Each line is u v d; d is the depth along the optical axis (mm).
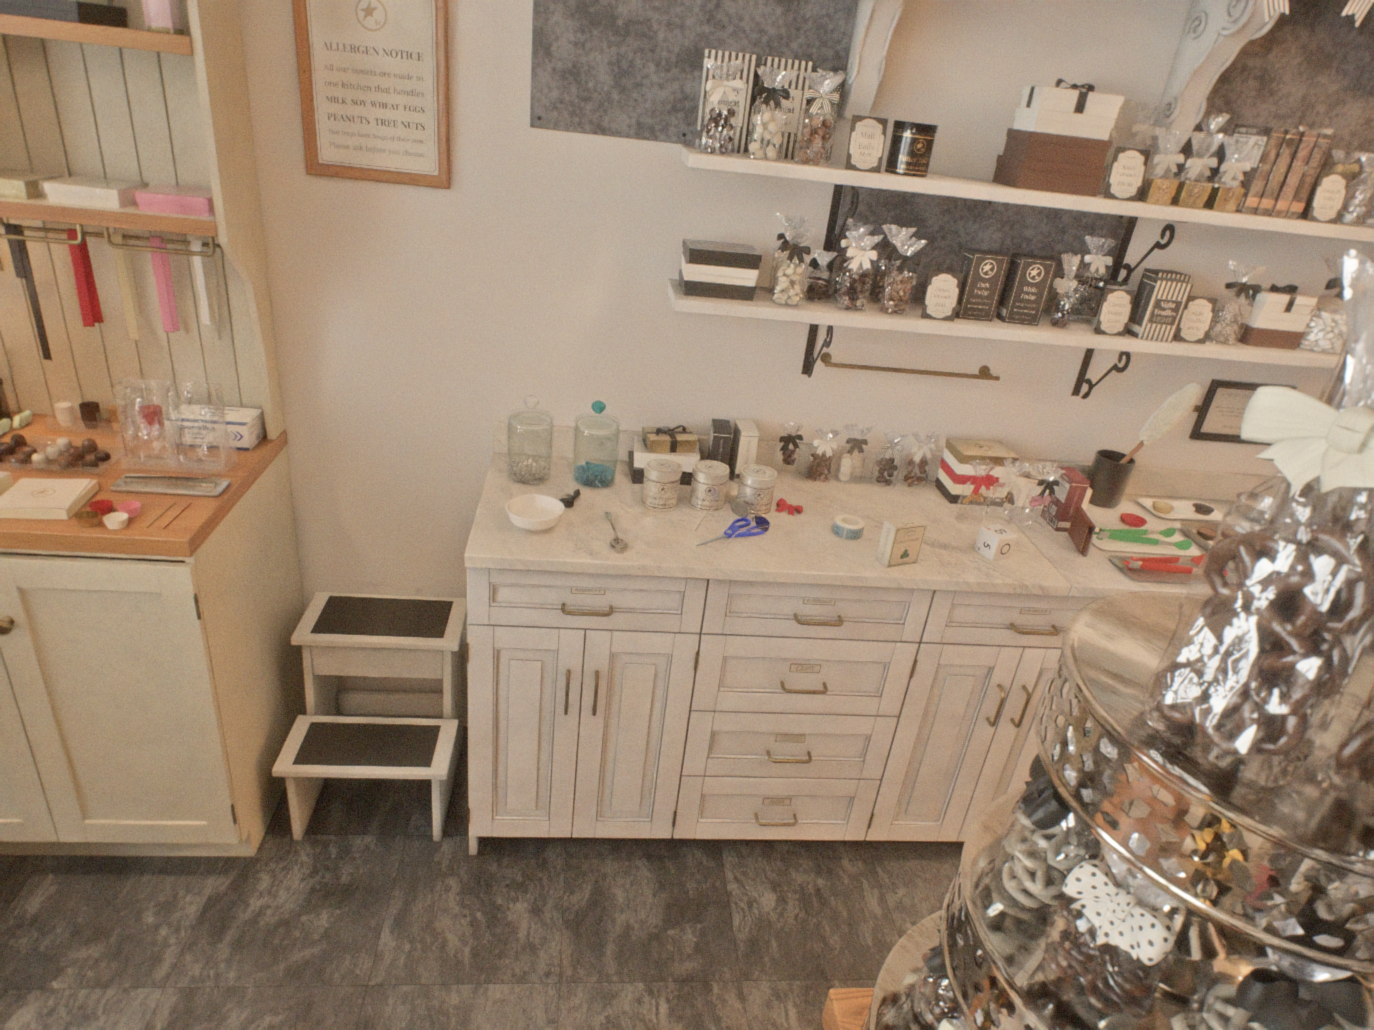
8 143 1769
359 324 2013
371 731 2149
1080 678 470
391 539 2276
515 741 1976
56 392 2010
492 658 1861
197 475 1842
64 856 2025
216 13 1608
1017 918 545
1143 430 2233
